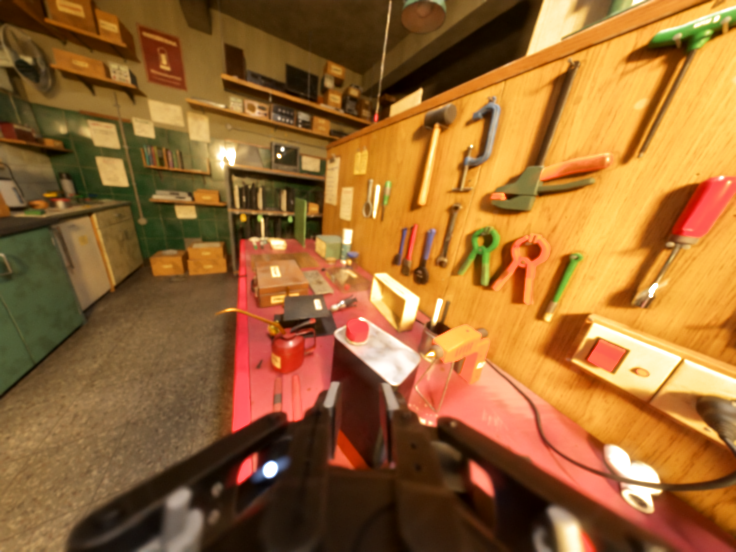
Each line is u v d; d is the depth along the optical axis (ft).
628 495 0.941
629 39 1.026
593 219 1.165
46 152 6.634
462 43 7.603
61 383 3.783
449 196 1.973
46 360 4.186
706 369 0.844
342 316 2.100
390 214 2.790
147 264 8.820
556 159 1.288
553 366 1.356
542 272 1.380
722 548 0.827
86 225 5.803
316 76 8.774
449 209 1.981
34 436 3.019
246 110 8.007
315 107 8.812
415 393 1.347
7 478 2.598
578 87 1.188
